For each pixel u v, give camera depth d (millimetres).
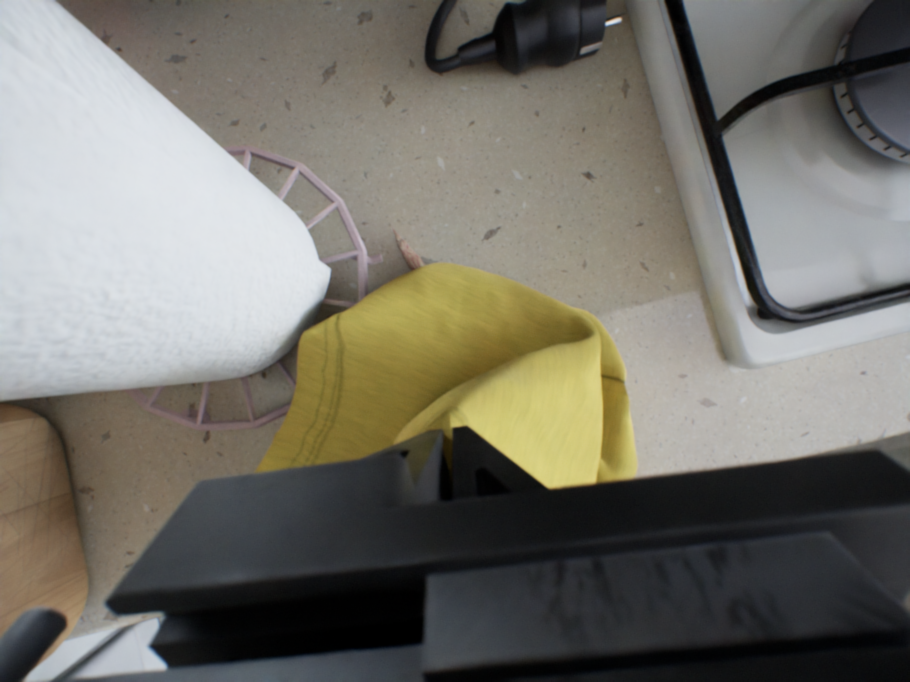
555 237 214
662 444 208
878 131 188
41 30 67
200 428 190
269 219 143
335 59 220
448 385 180
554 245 214
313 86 220
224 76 221
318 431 182
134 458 211
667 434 208
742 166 210
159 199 84
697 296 211
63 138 64
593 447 170
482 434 108
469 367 181
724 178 200
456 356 180
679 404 208
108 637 342
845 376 208
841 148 203
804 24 210
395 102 219
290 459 175
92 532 210
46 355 81
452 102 218
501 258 214
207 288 109
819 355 209
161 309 98
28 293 68
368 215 216
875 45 188
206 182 106
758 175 210
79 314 80
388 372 180
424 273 184
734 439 208
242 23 222
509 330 180
